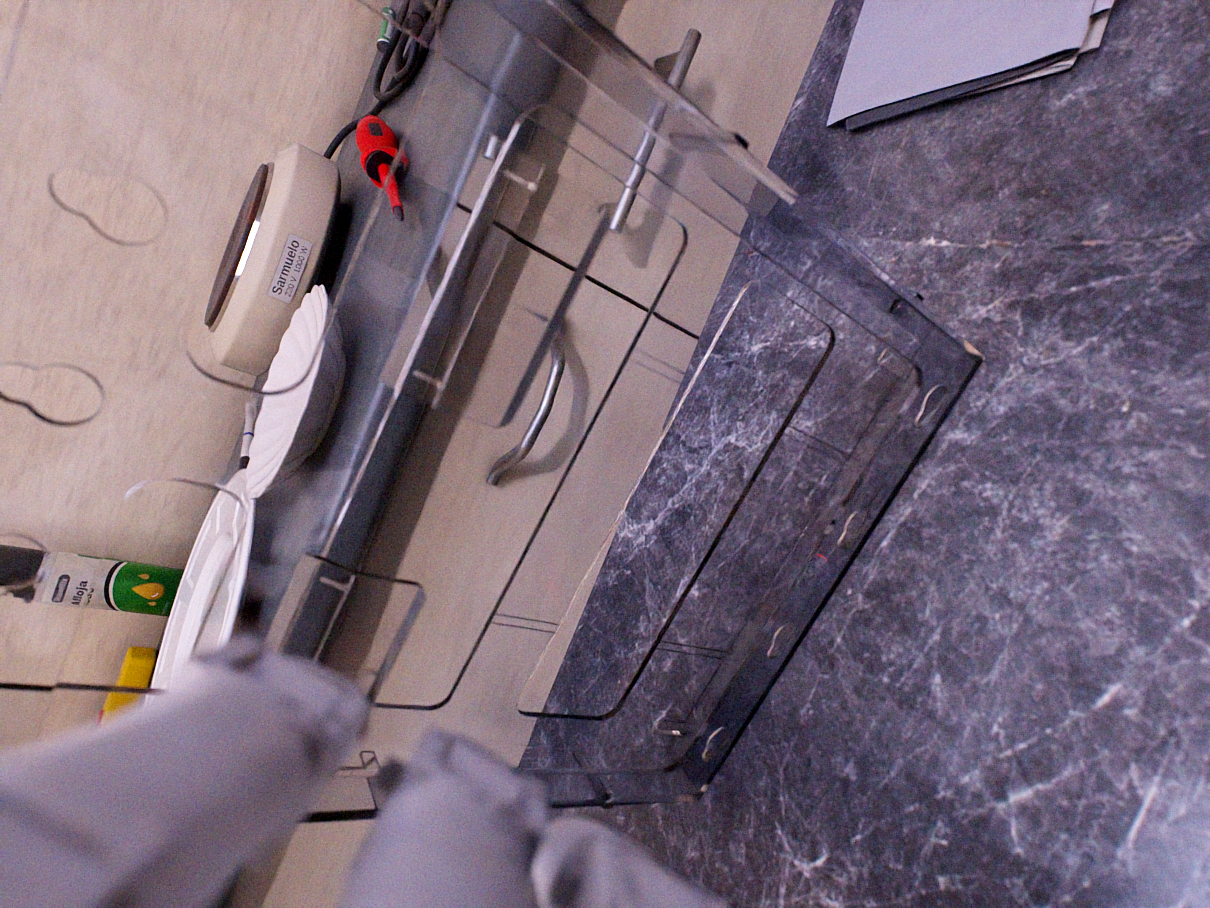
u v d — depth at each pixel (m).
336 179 0.571
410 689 0.511
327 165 0.578
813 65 0.399
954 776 0.238
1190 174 0.232
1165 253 0.231
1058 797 0.213
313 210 0.542
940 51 0.317
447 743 0.066
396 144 0.505
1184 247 0.228
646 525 0.403
